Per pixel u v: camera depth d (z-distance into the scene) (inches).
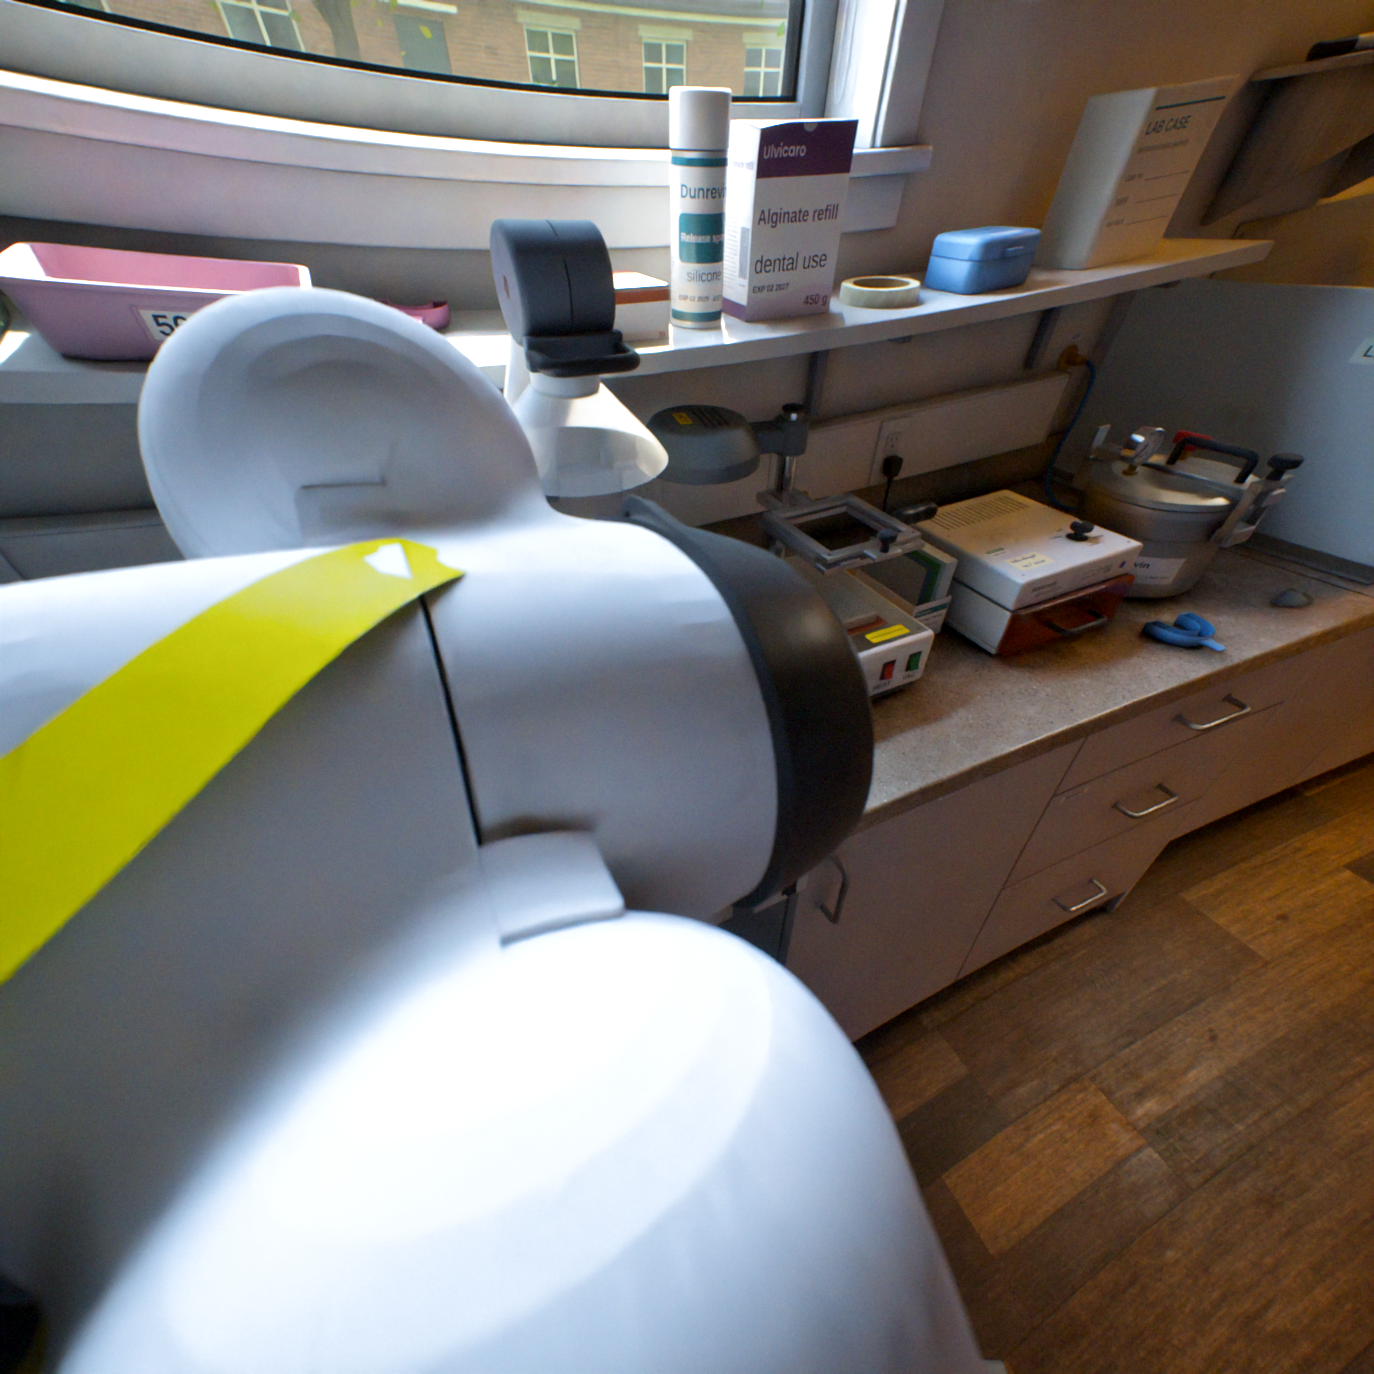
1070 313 52.83
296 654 4.11
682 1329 2.24
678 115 28.65
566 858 4.29
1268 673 45.27
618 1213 2.40
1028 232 37.70
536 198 32.40
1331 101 47.95
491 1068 2.82
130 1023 3.48
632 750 4.84
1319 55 47.10
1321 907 69.66
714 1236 2.40
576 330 17.70
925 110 39.37
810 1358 2.33
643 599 5.45
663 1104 2.69
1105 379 56.11
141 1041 3.47
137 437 31.44
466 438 6.97
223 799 3.83
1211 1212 51.05
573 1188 2.44
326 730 4.10
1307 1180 53.05
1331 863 73.68
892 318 34.41
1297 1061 58.82
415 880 4.00
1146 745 44.06
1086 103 43.99
